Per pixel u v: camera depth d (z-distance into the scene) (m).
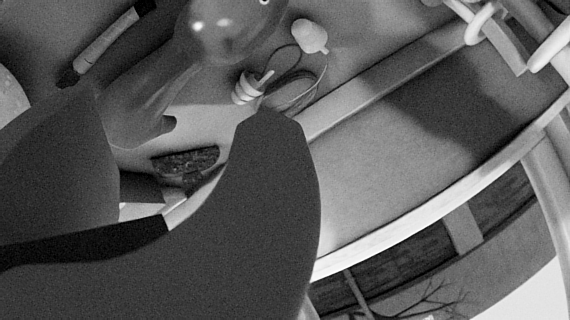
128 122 0.131
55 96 0.052
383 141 0.315
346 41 0.239
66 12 0.076
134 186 0.258
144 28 0.122
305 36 0.174
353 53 0.267
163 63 0.121
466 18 0.165
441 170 0.276
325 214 0.334
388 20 0.228
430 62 0.278
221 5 0.101
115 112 0.124
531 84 0.220
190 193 0.414
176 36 0.115
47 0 0.061
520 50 0.130
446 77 0.285
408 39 0.283
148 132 0.153
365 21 0.217
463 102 0.272
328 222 0.330
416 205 0.284
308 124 0.340
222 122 0.279
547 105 0.205
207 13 0.102
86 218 0.066
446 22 0.272
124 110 0.125
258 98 0.270
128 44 0.125
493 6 0.126
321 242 0.329
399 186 0.298
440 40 0.273
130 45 0.126
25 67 0.079
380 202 0.305
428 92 0.296
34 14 0.060
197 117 0.245
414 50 0.289
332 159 0.342
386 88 0.301
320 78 0.268
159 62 0.121
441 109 0.285
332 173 0.339
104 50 0.109
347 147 0.335
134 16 0.102
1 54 0.058
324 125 0.330
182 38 0.114
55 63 0.096
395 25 0.241
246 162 0.051
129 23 0.104
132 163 0.252
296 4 0.165
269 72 0.202
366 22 0.219
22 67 0.077
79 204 0.061
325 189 0.339
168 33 0.136
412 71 0.288
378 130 0.320
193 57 0.124
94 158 0.071
